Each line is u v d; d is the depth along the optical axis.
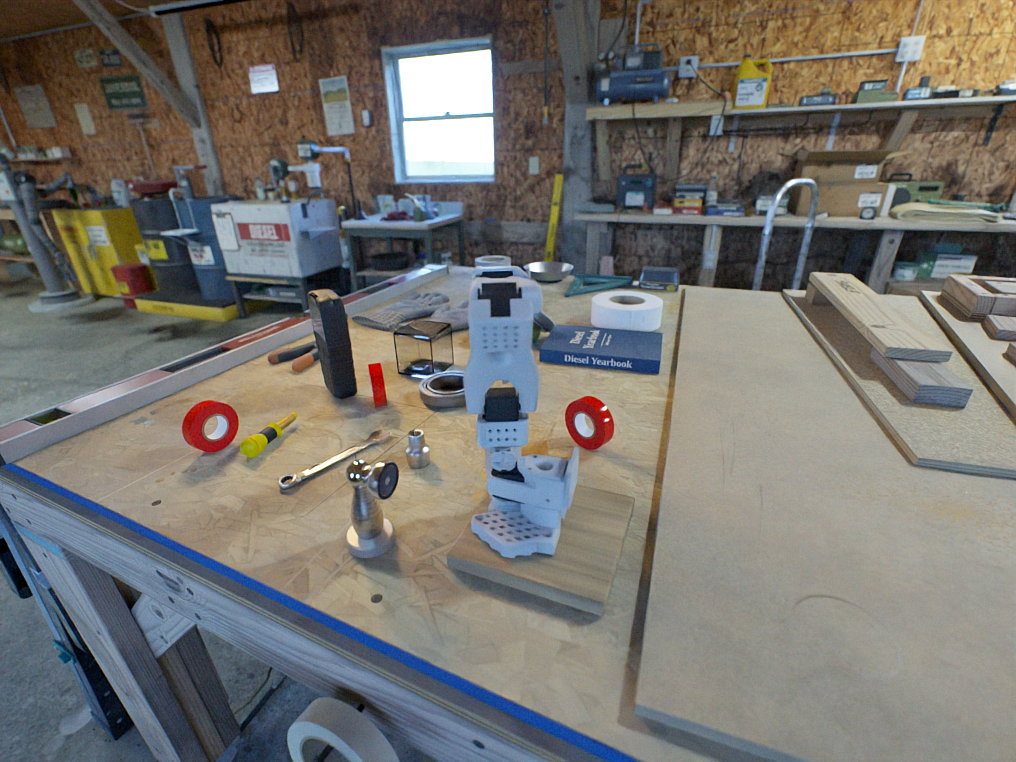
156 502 0.566
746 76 2.845
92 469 0.631
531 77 3.459
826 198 2.770
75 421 0.710
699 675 0.351
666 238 3.580
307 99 4.152
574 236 3.760
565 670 0.371
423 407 0.767
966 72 2.662
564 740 0.341
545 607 0.424
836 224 2.659
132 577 0.584
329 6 3.762
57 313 4.824
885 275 2.703
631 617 0.412
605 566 0.441
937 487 0.536
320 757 0.393
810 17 2.799
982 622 0.383
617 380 0.839
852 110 2.878
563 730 0.336
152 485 0.597
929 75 2.720
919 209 2.549
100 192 5.204
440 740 0.401
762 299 1.221
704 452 0.612
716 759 0.313
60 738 1.229
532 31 3.337
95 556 0.616
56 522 0.631
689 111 2.872
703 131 3.218
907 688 0.338
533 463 0.468
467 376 0.428
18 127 5.604
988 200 2.845
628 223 3.595
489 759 0.377
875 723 0.318
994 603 0.399
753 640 0.375
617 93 3.084
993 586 0.414
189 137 4.773
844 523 0.489
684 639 0.378
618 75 3.052
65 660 0.988
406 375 0.880
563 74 3.378
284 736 1.221
